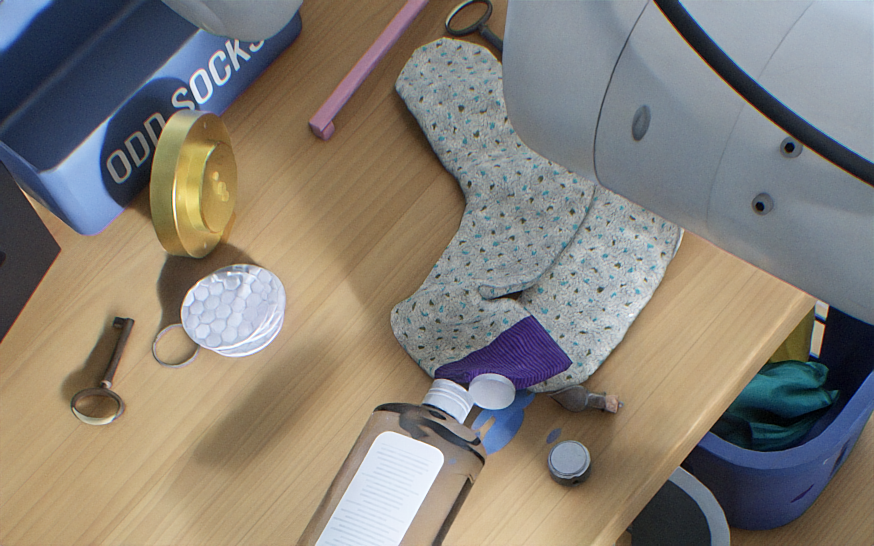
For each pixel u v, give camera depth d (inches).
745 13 19.25
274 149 44.44
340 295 42.32
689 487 58.80
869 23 19.03
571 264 41.12
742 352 39.75
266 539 39.99
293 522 40.04
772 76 18.97
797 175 18.98
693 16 19.37
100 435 41.91
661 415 39.48
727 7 19.32
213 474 40.93
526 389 40.34
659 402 39.62
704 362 39.82
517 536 38.90
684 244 41.17
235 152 44.62
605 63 19.80
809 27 19.03
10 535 41.23
